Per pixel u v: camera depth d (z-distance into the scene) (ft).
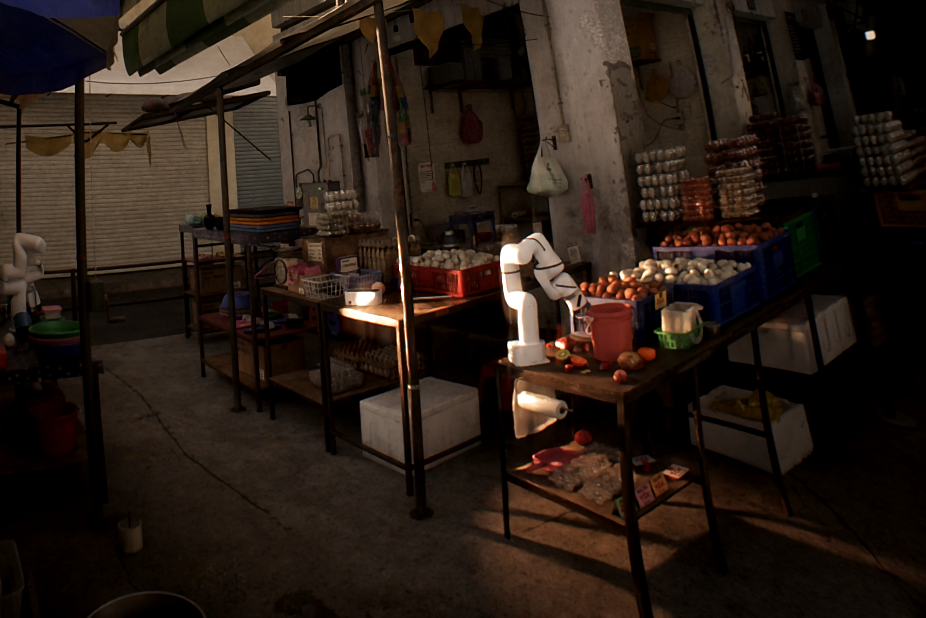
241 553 6.941
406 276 8.568
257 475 9.339
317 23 11.331
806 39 22.796
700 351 6.293
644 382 5.780
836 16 22.813
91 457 7.963
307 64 19.798
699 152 15.906
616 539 6.244
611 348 6.633
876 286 11.185
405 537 7.020
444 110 19.827
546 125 13.183
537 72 13.551
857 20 25.950
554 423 9.979
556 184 12.052
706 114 15.762
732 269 7.442
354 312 9.927
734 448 7.479
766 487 6.750
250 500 8.447
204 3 6.121
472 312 16.129
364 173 17.782
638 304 7.118
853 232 11.708
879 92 23.793
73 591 6.127
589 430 9.385
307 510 8.025
